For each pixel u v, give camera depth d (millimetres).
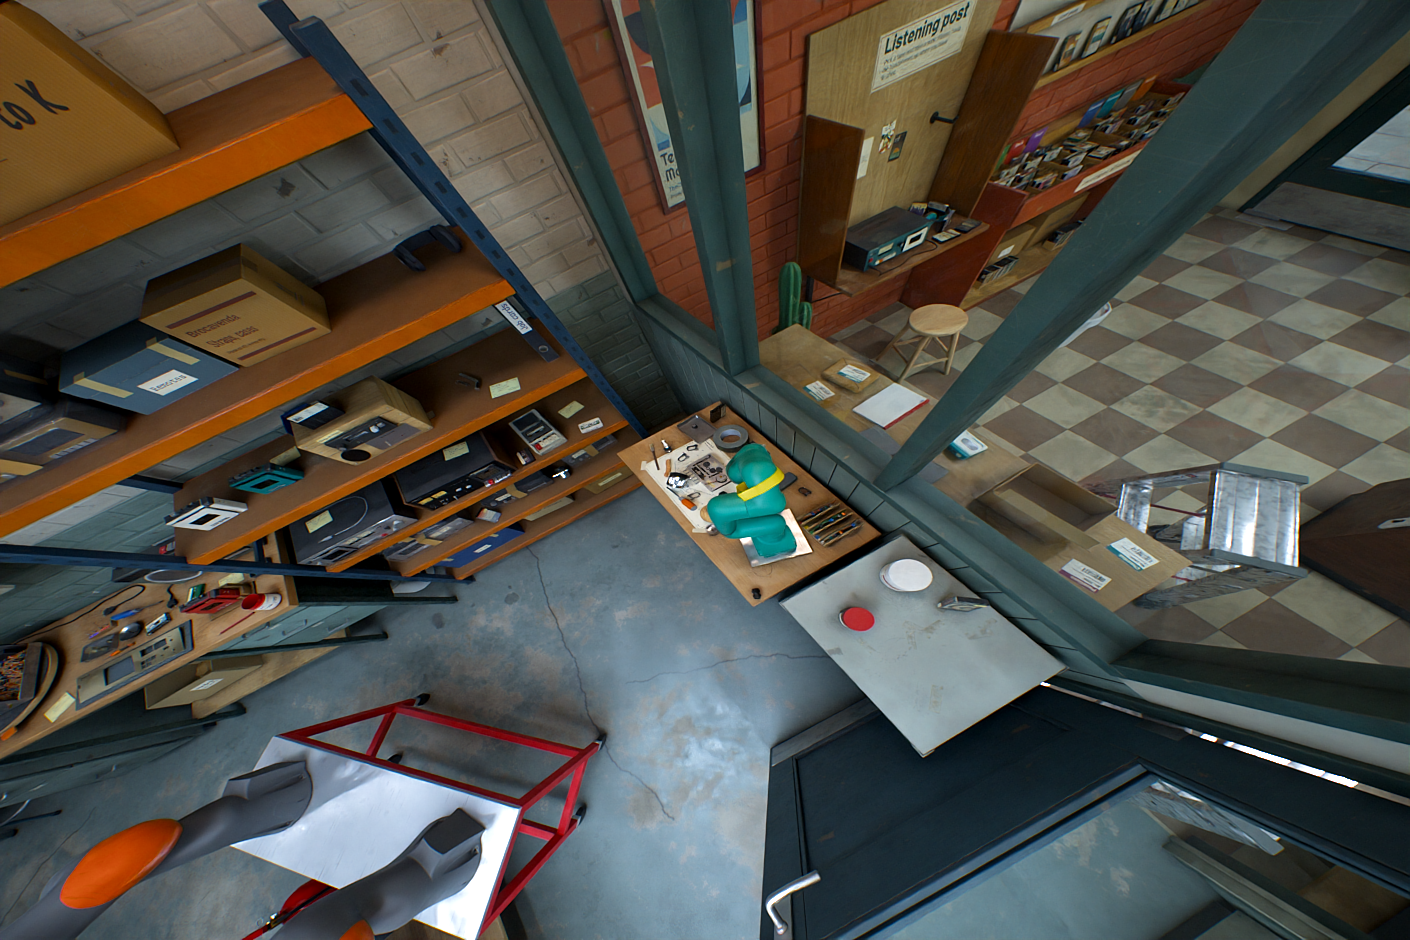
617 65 992
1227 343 2133
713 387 1550
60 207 558
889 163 1633
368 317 932
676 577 2071
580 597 2112
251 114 611
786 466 1343
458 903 1098
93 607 1591
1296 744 538
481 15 818
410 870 1008
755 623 1899
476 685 1995
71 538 1352
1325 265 2245
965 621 936
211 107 681
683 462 1423
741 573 1203
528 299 974
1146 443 1966
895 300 2657
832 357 1457
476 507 1942
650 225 1387
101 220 564
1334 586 1583
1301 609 1568
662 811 1628
